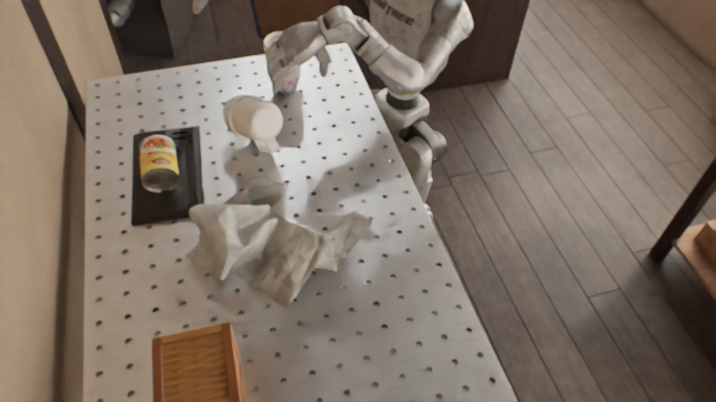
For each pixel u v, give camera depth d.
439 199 2.376
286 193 1.293
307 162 1.358
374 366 1.035
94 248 1.174
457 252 2.205
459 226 2.288
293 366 1.029
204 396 0.860
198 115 1.447
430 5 1.280
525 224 2.310
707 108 2.839
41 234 1.101
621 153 2.603
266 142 1.310
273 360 1.034
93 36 1.974
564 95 2.857
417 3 1.292
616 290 2.124
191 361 0.897
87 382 0.993
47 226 1.143
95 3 2.132
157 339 0.919
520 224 2.309
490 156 2.554
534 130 2.678
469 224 2.297
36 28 1.315
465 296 1.139
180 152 1.342
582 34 3.216
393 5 1.331
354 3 3.320
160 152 1.239
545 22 3.279
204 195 1.278
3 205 0.953
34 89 1.231
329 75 1.576
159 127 1.413
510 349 1.952
